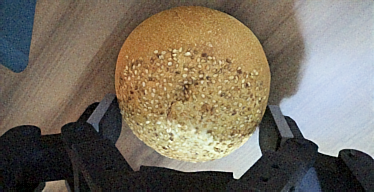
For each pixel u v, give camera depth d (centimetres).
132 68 15.3
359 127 18.4
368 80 17.1
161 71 14.6
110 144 11.9
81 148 11.6
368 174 12.1
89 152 11.4
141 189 9.3
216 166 20.8
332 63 16.9
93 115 15.3
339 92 17.6
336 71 17.1
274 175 10.8
